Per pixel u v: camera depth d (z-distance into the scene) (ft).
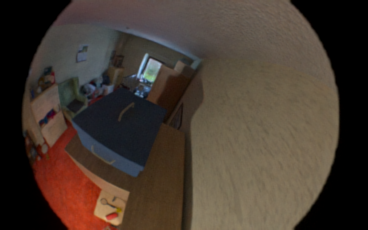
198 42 1.867
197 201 0.819
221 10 0.409
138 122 1.045
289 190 0.177
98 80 7.488
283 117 0.442
